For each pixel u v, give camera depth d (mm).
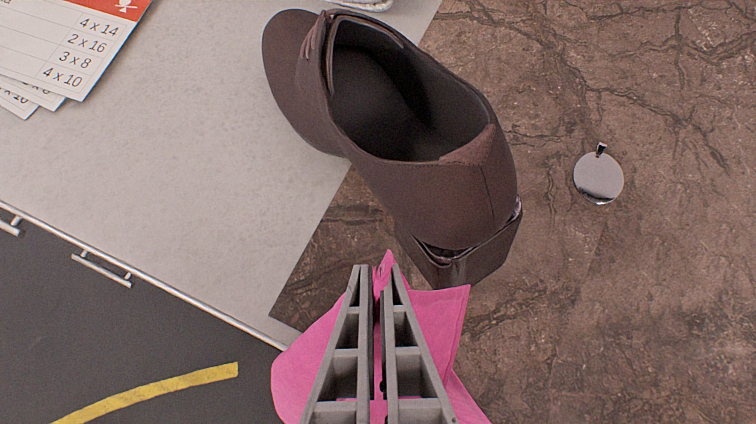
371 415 178
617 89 353
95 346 1242
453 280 271
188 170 359
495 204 214
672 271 304
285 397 295
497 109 355
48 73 394
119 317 1264
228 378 1189
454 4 391
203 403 1173
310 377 244
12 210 358
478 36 379
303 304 315
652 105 346
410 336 123
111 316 1267
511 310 303
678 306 297
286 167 353
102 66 392
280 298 318
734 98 343
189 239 339
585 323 297
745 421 273
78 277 1312
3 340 1267
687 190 322
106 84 392
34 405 1203
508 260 315
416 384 119
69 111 386
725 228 311
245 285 324
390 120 332
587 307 301
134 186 357
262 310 318
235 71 387
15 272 1331
